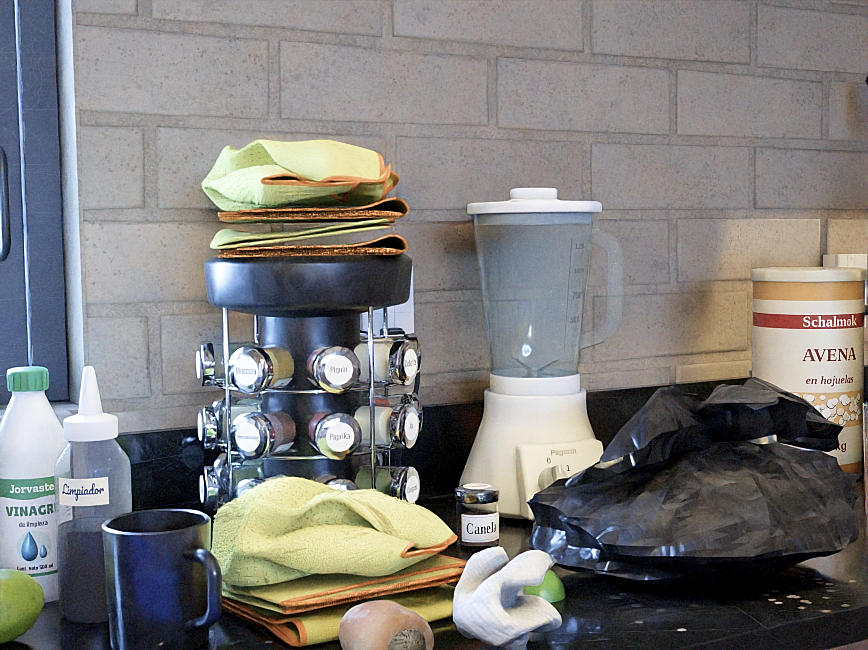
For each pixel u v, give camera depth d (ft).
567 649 2.876
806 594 3.289
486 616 2.726
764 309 4.821
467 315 4.936
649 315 5.409
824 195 5.898
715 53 5.501
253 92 4.430
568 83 5.113
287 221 3.991
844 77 5.934
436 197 4.833
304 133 4.538
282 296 3.638
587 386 5.260
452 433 4.851
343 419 3.651
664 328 5.456
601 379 5.296
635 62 5.295
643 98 5.316
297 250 3.713
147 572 2.822
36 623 3.131
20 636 3.029
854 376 4.749
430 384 4.882
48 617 3.180
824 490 3.474
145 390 4.296
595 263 5.245
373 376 3.745
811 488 3.472
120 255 4.222
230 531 3.151
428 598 3.161
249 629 3.058
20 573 2.995
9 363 4.314
